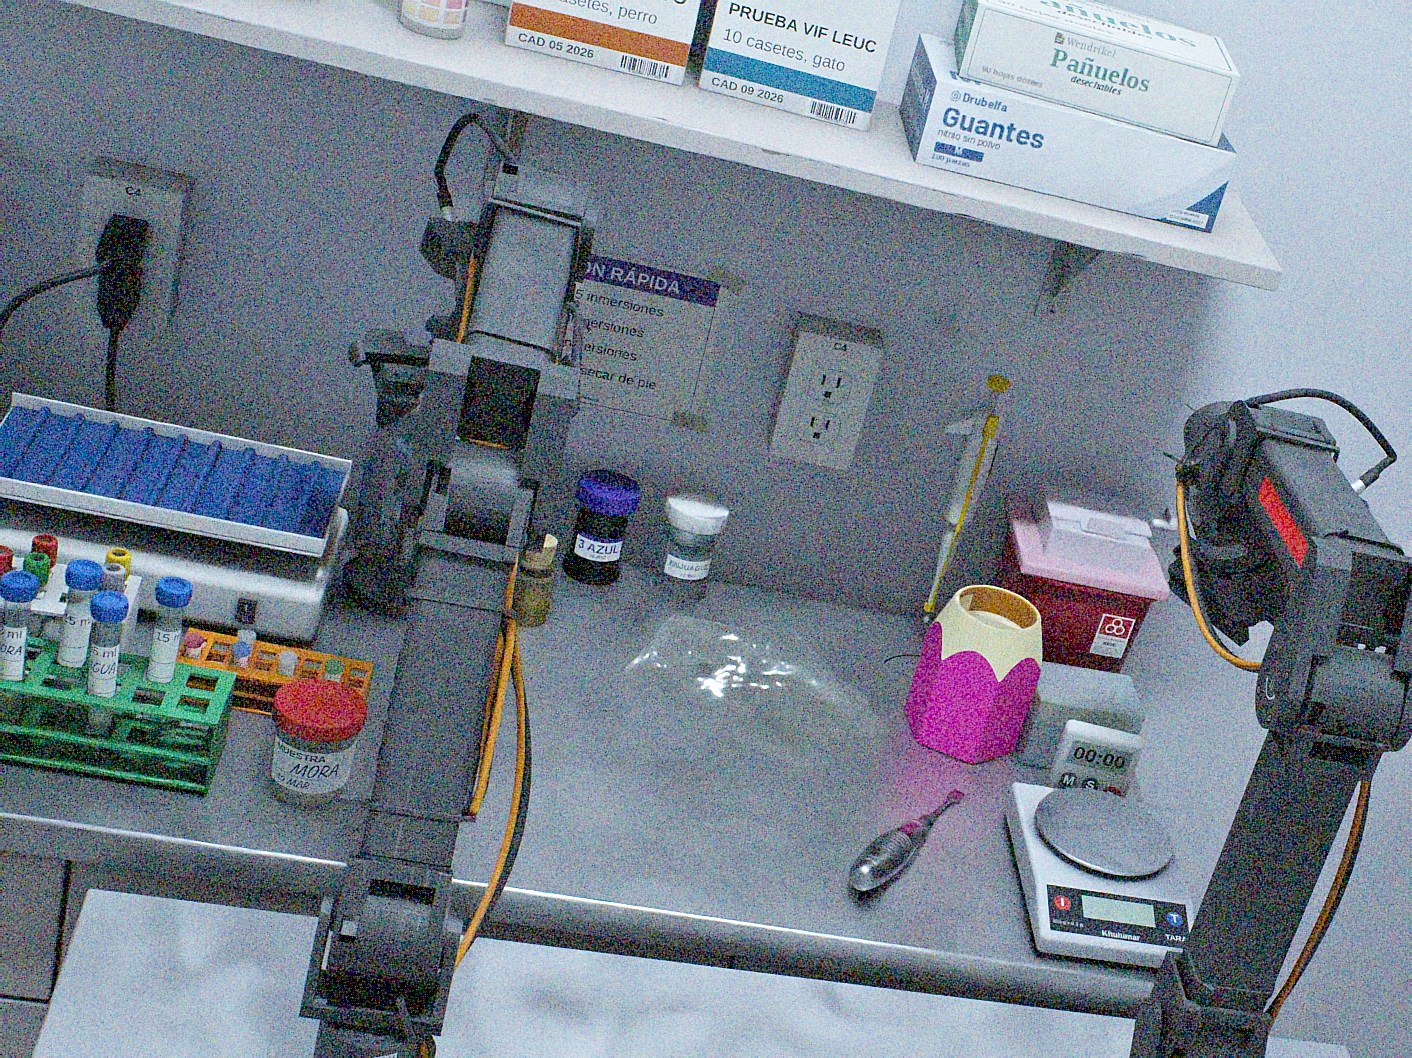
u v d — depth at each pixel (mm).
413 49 1580
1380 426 2028
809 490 1975
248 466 1743
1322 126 1882
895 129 1755
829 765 1783
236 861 1488
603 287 1855
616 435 1922
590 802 1645
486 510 1340
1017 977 1633
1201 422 1643
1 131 1725
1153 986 1496
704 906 1578
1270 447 1499
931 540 2017
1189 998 1464
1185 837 2219
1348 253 1941
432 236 1640
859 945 1598
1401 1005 2368
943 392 1948
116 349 1764
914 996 1596
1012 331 1930
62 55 1704
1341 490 1454
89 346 1816
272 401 1862
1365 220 1929
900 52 1799
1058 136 1703
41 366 1819
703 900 1584
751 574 2006
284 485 1741
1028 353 1942
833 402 1892
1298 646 1331
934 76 1678
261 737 1596
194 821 1495
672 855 1619
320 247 1805
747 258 1863
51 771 1496
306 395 1864
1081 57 1690
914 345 1923
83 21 1695
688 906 1573
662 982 1528
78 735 1490
